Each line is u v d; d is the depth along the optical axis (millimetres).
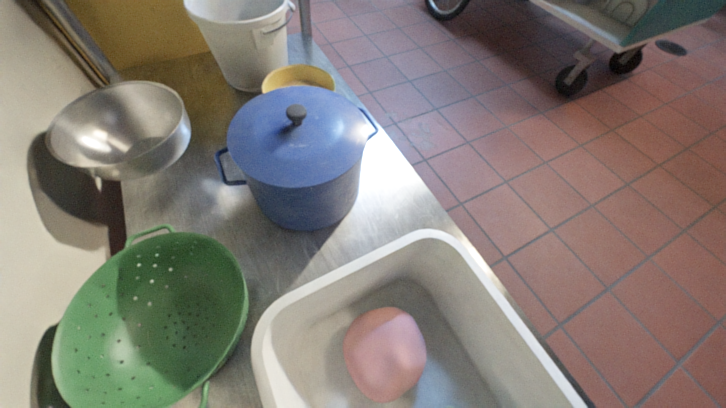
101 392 336
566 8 1038
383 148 687
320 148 431
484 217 852
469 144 1015
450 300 450
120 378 368
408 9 1549
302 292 349
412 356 389
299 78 739
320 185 421
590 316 712
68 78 673
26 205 412
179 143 503
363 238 554
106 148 546
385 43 1347
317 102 488
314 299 372
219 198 584
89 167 429
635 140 1080
